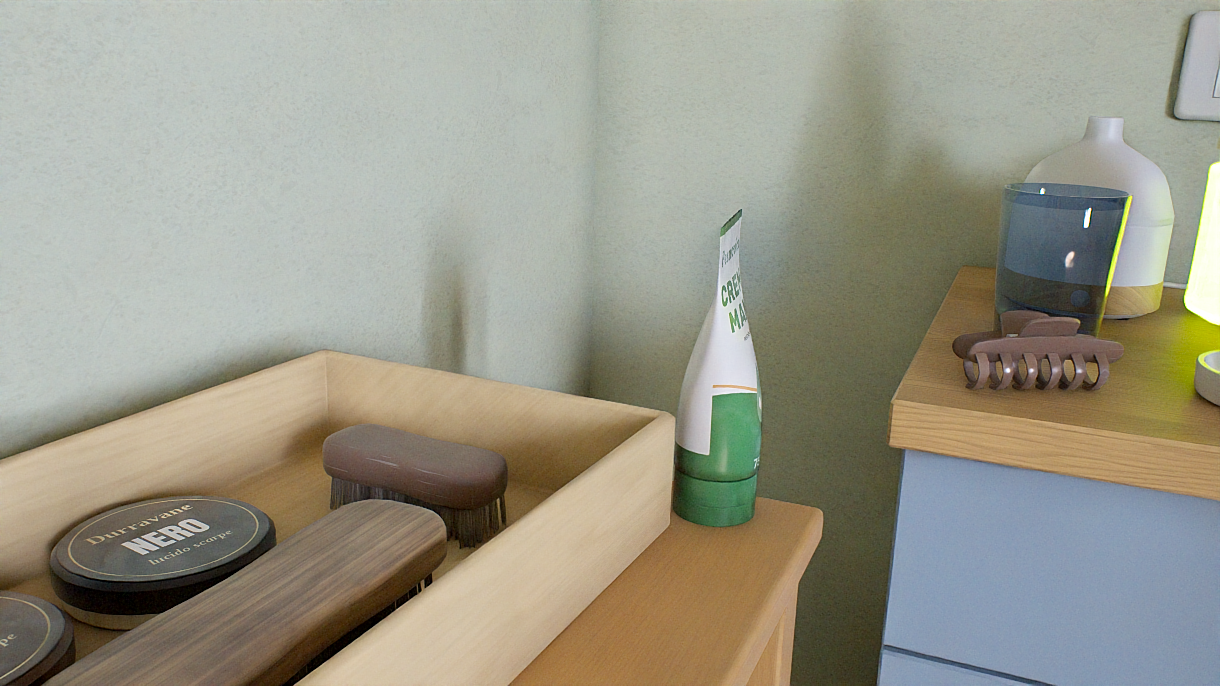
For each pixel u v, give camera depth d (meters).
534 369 0.966
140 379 0.536
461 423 0.516
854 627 1.045
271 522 0.419
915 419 0.544
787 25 0.932
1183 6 0.817
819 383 0.999
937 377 0.588
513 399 0.499
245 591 0.314
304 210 0.636
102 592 0.366
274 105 0.600
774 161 0.965
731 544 0.468
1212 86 0.814
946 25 0.883
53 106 0.470
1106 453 0.512
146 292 0.532
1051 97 0.866
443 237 0.788
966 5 0.874
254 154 0.590
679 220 1.014
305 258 0.643
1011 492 0.558
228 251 0.581
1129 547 0.541
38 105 0.463
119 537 0.399
